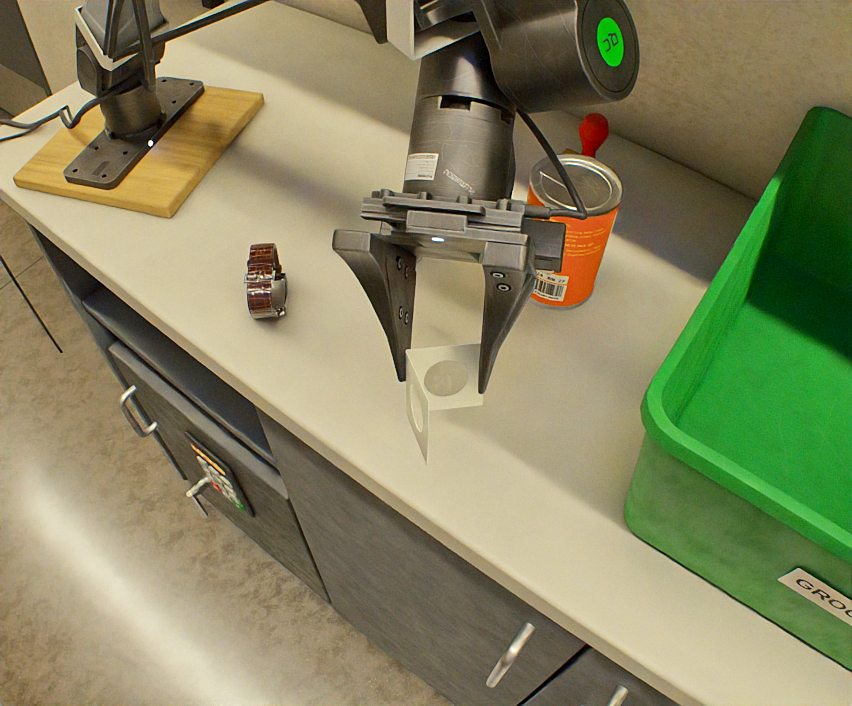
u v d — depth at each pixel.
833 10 0.500
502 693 0.767
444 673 0.913
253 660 1.219
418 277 0.590
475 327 0.557
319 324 0.555
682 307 0.577
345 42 0.846
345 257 0.334
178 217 0.632
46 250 0.854
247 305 0.566
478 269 0.597
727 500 0.332
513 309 0.380
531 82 0.304
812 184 0.556
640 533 0.437
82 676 1.173
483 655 0.685
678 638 0.405
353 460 0.481
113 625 1.241
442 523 0.453
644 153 0.714
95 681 1.170
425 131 0.340
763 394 0.518
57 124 0.734
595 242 0.511
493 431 0.498
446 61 0.334
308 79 0.787
